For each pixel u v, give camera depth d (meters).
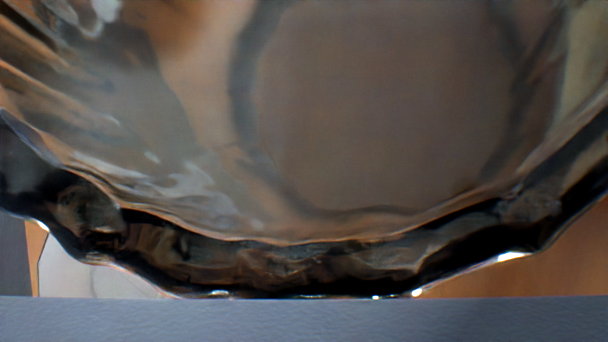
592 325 0.075
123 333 0.079
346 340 0.076
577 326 0.076
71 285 0.254
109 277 0.252
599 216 0.296
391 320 0.078
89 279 0.254
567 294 0.295
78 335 0.079
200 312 0.080
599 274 0.294
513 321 0.077
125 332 0.079
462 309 0.078
